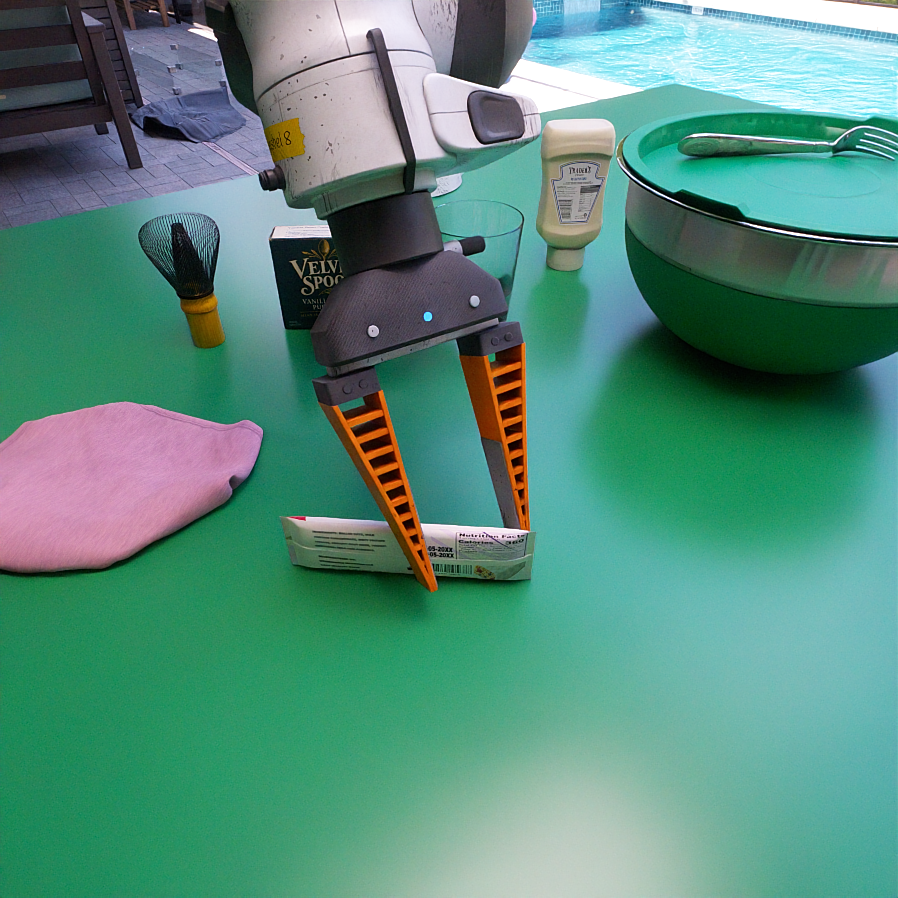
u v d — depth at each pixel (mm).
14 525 413
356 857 290
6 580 406
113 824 301
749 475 475
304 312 619
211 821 302
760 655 365
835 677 354
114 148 3412
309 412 534
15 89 2851
